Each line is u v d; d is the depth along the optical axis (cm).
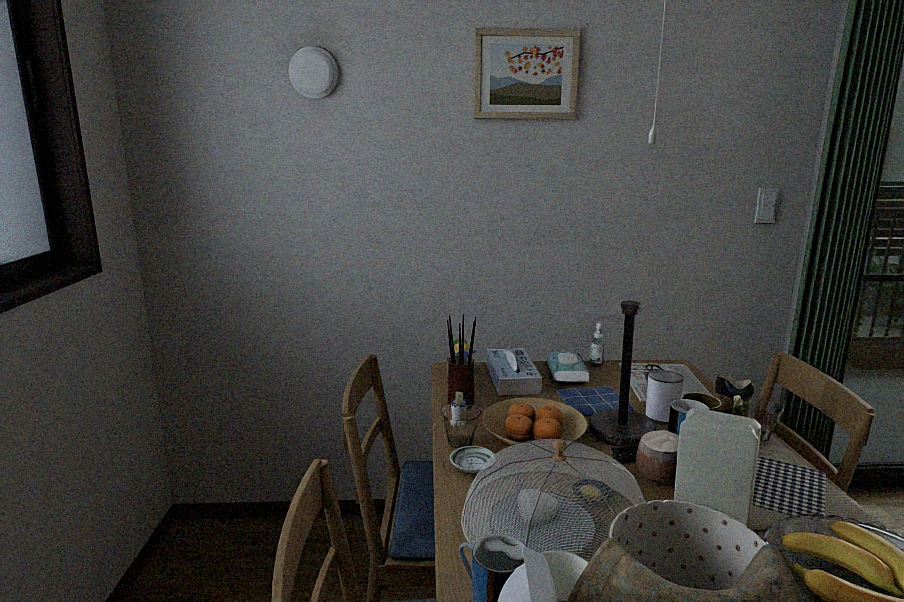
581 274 200.6
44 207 158.3
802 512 107.5
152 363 201.0
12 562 132.6
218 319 198.7
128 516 184.2
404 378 207.5
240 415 208.2
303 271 195.8
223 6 173.8
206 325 199.0
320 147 185.6
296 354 203.3
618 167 191.7
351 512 219.9
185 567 192.7
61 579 150.3
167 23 174.3
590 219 195.8
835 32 184.0
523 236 196.2
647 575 69.0
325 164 187.0
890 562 89.4
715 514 82.1
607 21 179.9
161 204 187.9
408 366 206.4
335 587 184.6
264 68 178.8
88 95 163.8
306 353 203.3
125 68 176.9
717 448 96.4
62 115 155.6
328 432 211.6
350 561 115.8
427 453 215.7
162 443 208.1
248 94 180.5
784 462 124.2
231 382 204.8
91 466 164.1
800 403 197.3
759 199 196.0
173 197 187.5
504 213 193.9
